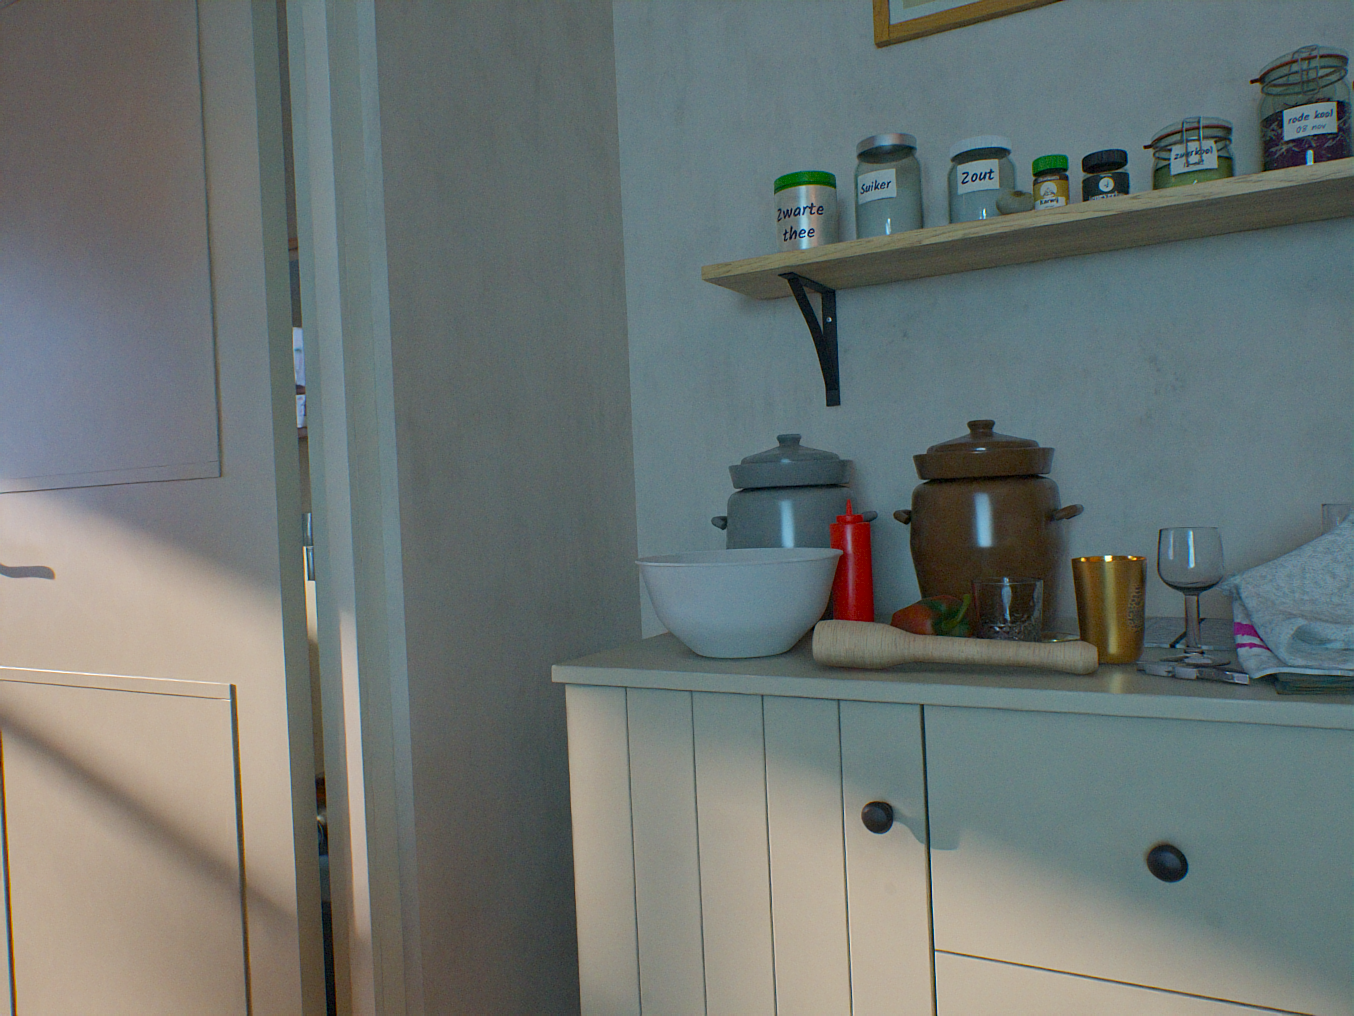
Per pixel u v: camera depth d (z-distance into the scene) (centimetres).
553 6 170.5
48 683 159.8
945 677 109.6
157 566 146.5
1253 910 93.8
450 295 145.7
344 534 132.7
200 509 141.5
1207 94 141.3
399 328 136.6
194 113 138.9
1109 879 99.7
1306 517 137.2
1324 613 103.5
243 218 135.4
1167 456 145.1
